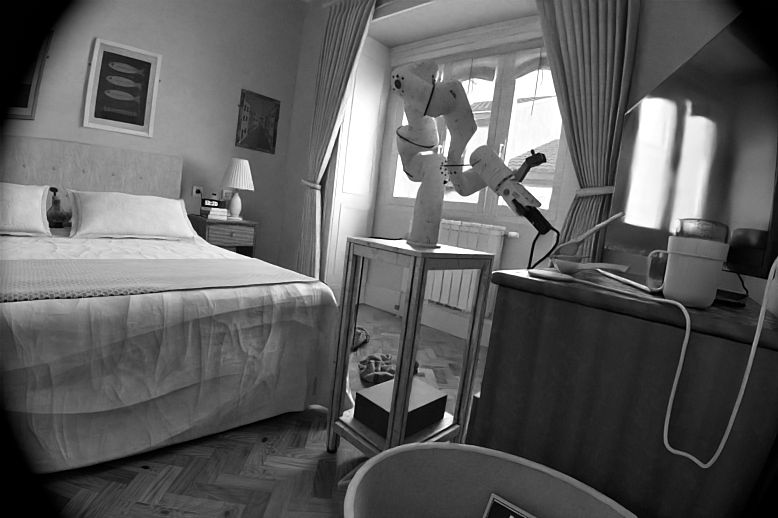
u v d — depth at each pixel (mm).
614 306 648
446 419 1406
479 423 836
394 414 1110
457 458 705
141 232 2124
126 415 1050
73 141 2285
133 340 1042
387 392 1350
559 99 1859
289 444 1353
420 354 2485
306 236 3265
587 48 1729
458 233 2848
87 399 959
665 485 589
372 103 3337
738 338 524
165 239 2255
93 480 964
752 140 572
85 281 1074
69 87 2232
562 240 1846
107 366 993
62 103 2223
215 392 1273
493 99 2760
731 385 531
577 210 1813
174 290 1153
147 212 2190
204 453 1215
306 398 1579
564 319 712
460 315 2978
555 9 1826
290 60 3504
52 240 1686
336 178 3192
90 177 2403
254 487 1102
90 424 971
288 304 1450
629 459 632
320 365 1627
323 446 1373
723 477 528
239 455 1241
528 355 760
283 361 1475
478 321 1338
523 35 2559
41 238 1695
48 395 875
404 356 1073
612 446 652
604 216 1732
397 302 3406
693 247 607
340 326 1279
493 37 2697
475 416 853
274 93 3455
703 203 730
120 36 2401
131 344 1039
